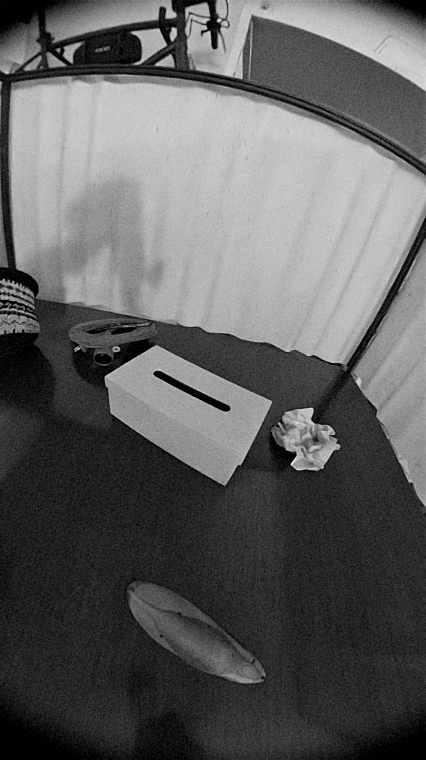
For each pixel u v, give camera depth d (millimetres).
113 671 130
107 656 141
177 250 630
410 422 508
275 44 354
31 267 637
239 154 455
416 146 611
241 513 333
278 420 525
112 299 724
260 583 250
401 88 356
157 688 126
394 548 311
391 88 376
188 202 543
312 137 404
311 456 430
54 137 390
